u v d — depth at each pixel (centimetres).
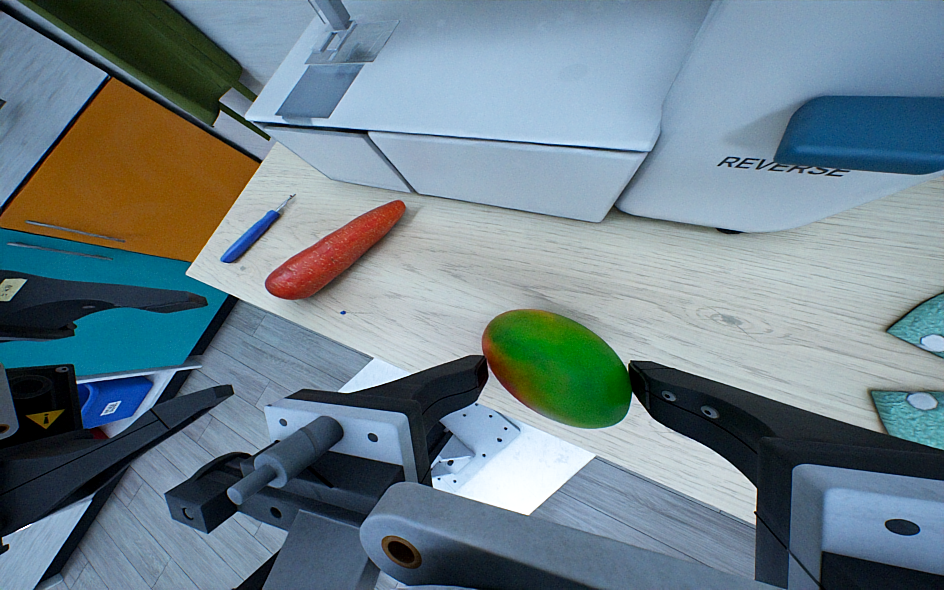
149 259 90.6
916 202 13.7
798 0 5.4
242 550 94.7
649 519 68.2
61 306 12.2
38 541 98.1
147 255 89.7
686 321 15.0
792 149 6.6
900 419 11.5
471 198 19.4
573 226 18.2
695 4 10.7
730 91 7.5
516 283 18.2
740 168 9.9
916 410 11.5
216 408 114.8
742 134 8.5
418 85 13.8
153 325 99.6
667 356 14.8
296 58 17.7
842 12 5.3
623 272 16.6
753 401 6.3
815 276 14.0
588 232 17.8
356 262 22.4
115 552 108.8
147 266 90.9
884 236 13.7
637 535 68.0
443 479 40.2
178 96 51.2
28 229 68.2
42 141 64.6
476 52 13.3
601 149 10.8
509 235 19.3
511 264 18.7
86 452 10.3
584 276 17.1
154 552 104.0
